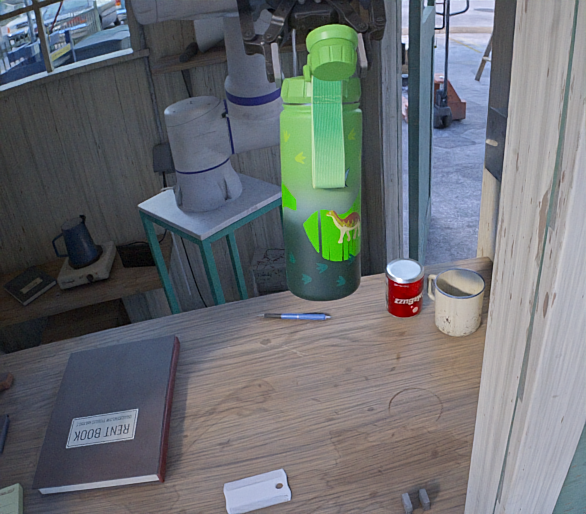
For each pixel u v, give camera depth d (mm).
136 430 713
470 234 2967
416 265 919
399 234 2159
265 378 835
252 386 821
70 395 755
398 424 774
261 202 1382
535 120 289
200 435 744
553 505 519
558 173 281
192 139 1224
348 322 942
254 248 2308
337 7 411
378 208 2113
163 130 1810
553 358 360
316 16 417
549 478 475
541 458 445
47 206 1798
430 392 823
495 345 430
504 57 836
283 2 402
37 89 1494
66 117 1613
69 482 634
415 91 1761
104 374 794
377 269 2401
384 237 2146
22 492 635
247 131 1275
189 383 821
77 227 1695
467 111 4693
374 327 933
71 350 870
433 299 957
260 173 2080
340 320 946
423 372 854
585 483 551
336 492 685
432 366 865
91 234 1959
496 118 833
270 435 751
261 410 785
